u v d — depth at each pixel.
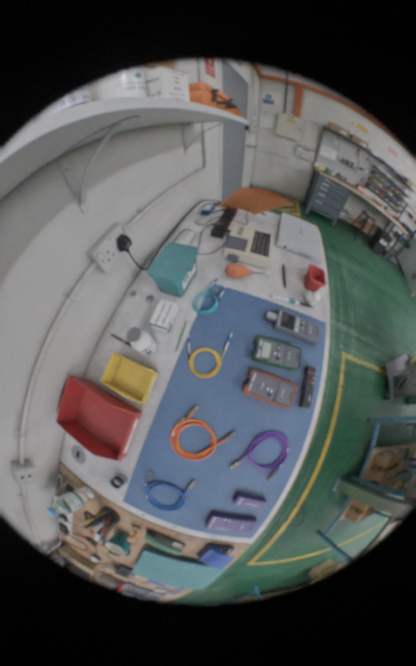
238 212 0.790
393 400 0.925
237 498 0.305
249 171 1.923
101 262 0.386
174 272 0.473
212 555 0.181
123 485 0.339
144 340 0.441
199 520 0.290
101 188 0.284
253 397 0.443
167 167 0.459
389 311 1.338
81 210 0.271
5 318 0.176
